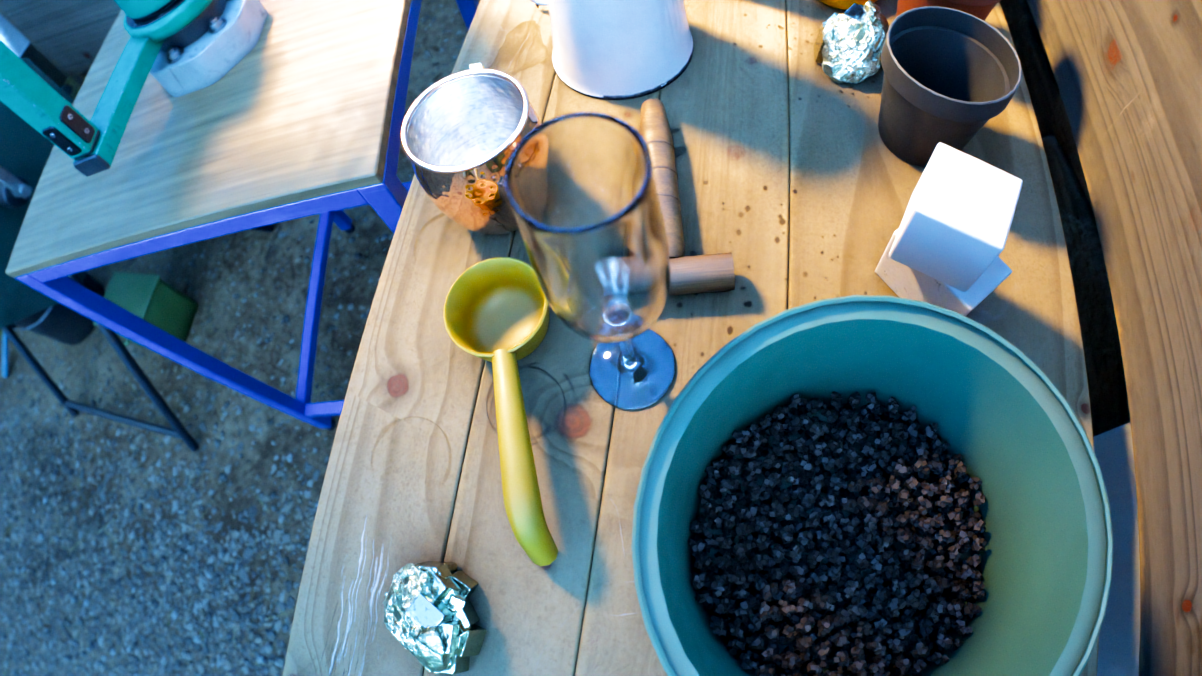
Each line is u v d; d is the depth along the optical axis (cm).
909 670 28.8
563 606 34.8
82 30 105.3
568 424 39.2
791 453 35.7
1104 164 40.7
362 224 157.0
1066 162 63.6
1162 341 33.1
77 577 128.4
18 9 97.6
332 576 37.3
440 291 44.4
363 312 146.2
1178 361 31.2
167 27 55.6
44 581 129.0
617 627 34.0
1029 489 27.5
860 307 28.9
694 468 32.1
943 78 42.1
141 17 54.6
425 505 38.4
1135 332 36.2
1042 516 26.4
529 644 34.2
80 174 61.9
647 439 38.1
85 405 141.2
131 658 118.3
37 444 147.4
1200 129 29.0
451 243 46.0
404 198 58.8
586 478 37.7
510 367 36.8
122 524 132.9
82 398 150.7
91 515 135.0
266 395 110.2
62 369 156.3
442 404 41.0
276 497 130.6
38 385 155.9
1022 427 27.3
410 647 31.5
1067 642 21.5
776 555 31.5
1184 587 27.4
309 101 58.2
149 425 135.0
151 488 135.8
